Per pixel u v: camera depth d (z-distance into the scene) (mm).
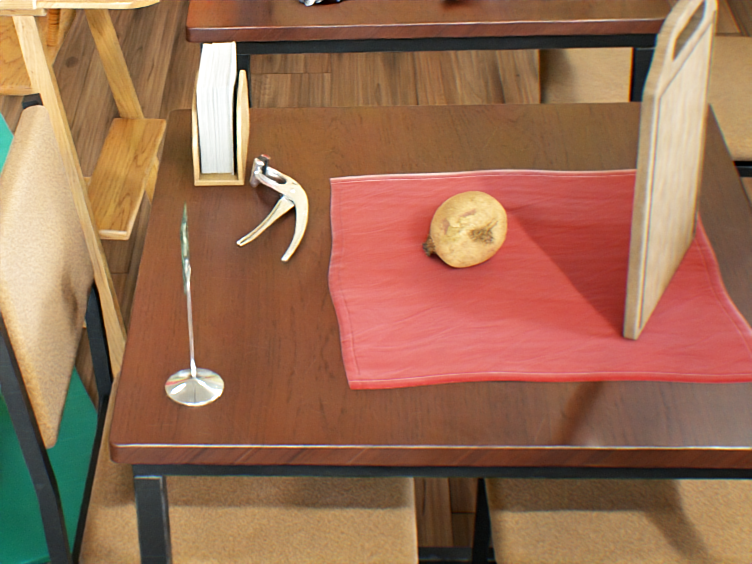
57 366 1967
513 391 1720
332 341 1813
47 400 1904
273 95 3969
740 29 4117
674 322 1804
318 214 2040
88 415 2943
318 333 1828
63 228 2093
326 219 2029
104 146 3135
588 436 1651
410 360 1774
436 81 3979
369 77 4019
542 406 1696
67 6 2688
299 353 1798
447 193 2062
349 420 1696
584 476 1679
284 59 4130
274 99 3951
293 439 1675
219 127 2094
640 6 2488
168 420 1714
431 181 2088
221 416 1714
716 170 2071
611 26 2461
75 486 2782
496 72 4000
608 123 2189
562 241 1954
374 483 2056
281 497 2045
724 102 2832
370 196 2067
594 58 3001
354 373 1761
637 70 2511
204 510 2033
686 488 2014
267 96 3966
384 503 2024
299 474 1709
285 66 4096
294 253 1968
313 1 2560
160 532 1759
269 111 2276
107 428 2188
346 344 1806
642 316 1780
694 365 1737
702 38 1778
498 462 1656
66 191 2136
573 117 2209
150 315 1877
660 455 1635
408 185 2084
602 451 1639
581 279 1885
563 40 2500
